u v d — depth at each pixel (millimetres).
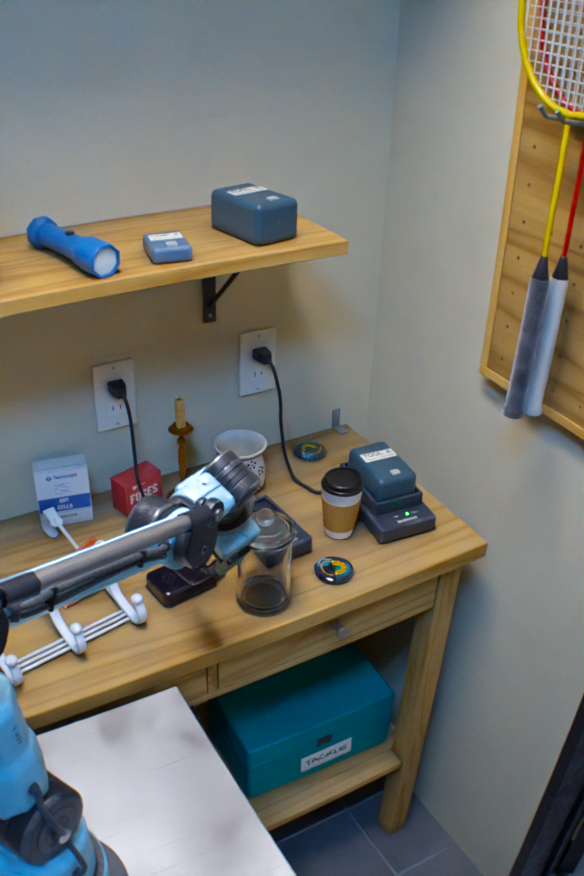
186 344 1360
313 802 1530
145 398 1369
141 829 898
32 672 1056
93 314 1248
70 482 1291
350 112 1302
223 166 1238
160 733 1019
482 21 1107
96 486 1402
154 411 1390
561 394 1142
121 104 1110
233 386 1450
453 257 1307
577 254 1051
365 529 1347
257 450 1428
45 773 664
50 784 675
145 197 1199
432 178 1300
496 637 1449
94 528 1323
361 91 1293
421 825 1786
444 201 1290
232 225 1107
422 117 1280
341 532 1307
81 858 688
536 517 1285
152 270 1005
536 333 1059
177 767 976
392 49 1282
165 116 1152
